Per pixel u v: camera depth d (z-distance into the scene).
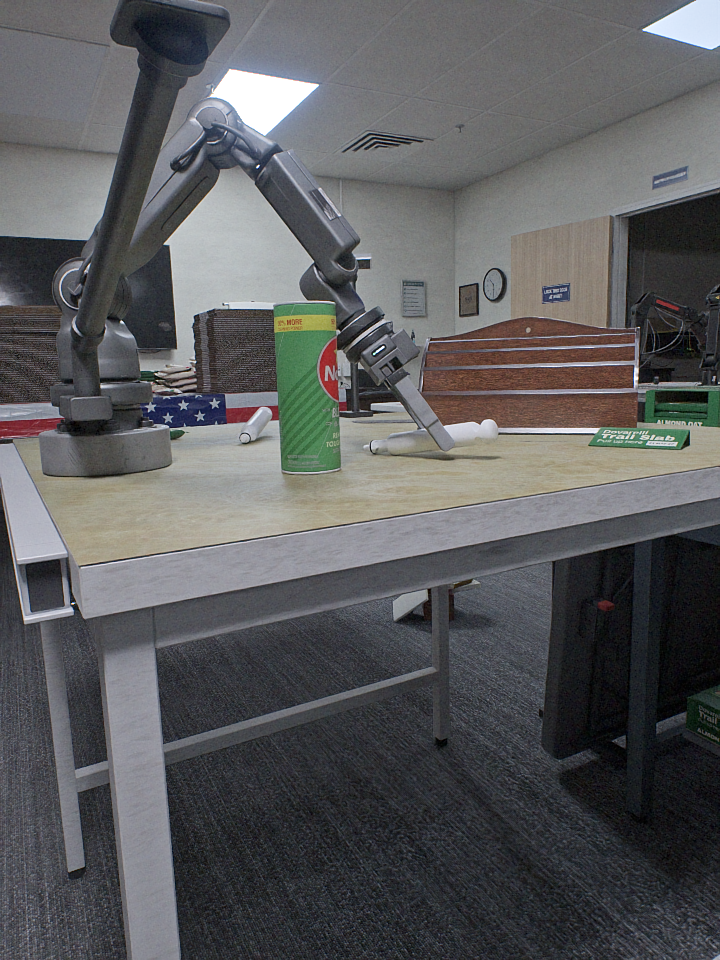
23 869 1.379
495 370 1.054
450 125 4.843
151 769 0.444
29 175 4.984
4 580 3.358
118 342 0.760
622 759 1.651
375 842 1.425
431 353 1.105
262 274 5.887
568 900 1.256
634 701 1.427
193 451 0.951
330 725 1.898
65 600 0.449
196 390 2.782
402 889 1.295
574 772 1.645
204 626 0.449
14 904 1.288
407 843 1.419
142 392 0.779
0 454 1.017
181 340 5.643
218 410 2.421
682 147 4.454
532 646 2.382
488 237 6.275
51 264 5.056
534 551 0.588
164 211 0.730
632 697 1.431
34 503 0.612
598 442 0.865
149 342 5.452
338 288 0.772
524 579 3.118
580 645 1.585
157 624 0.434
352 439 1.043
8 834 1.487
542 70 3.976
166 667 2.306
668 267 6.787
